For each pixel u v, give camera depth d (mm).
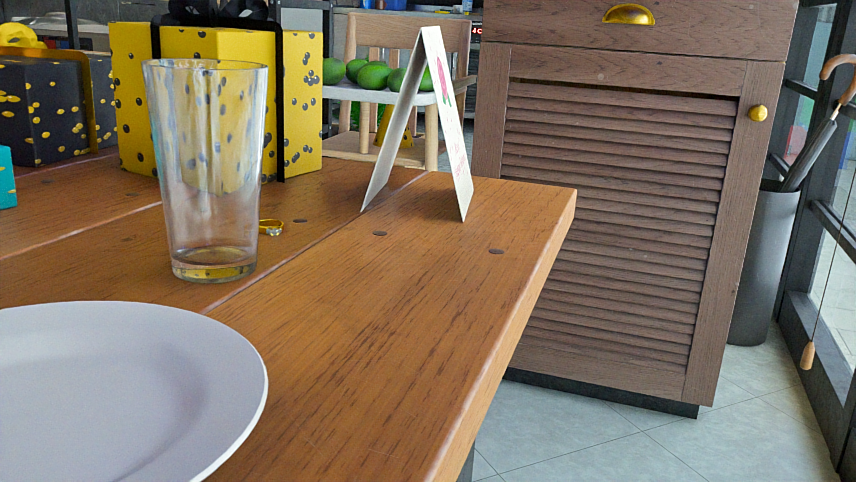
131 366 283
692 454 1524
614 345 1617
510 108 1540
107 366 282
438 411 277
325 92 1386
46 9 6331
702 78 1391
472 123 5983
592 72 1453
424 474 239
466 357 322
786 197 1918
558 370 1672
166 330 297
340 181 632
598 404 1701
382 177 591
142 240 450
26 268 394
